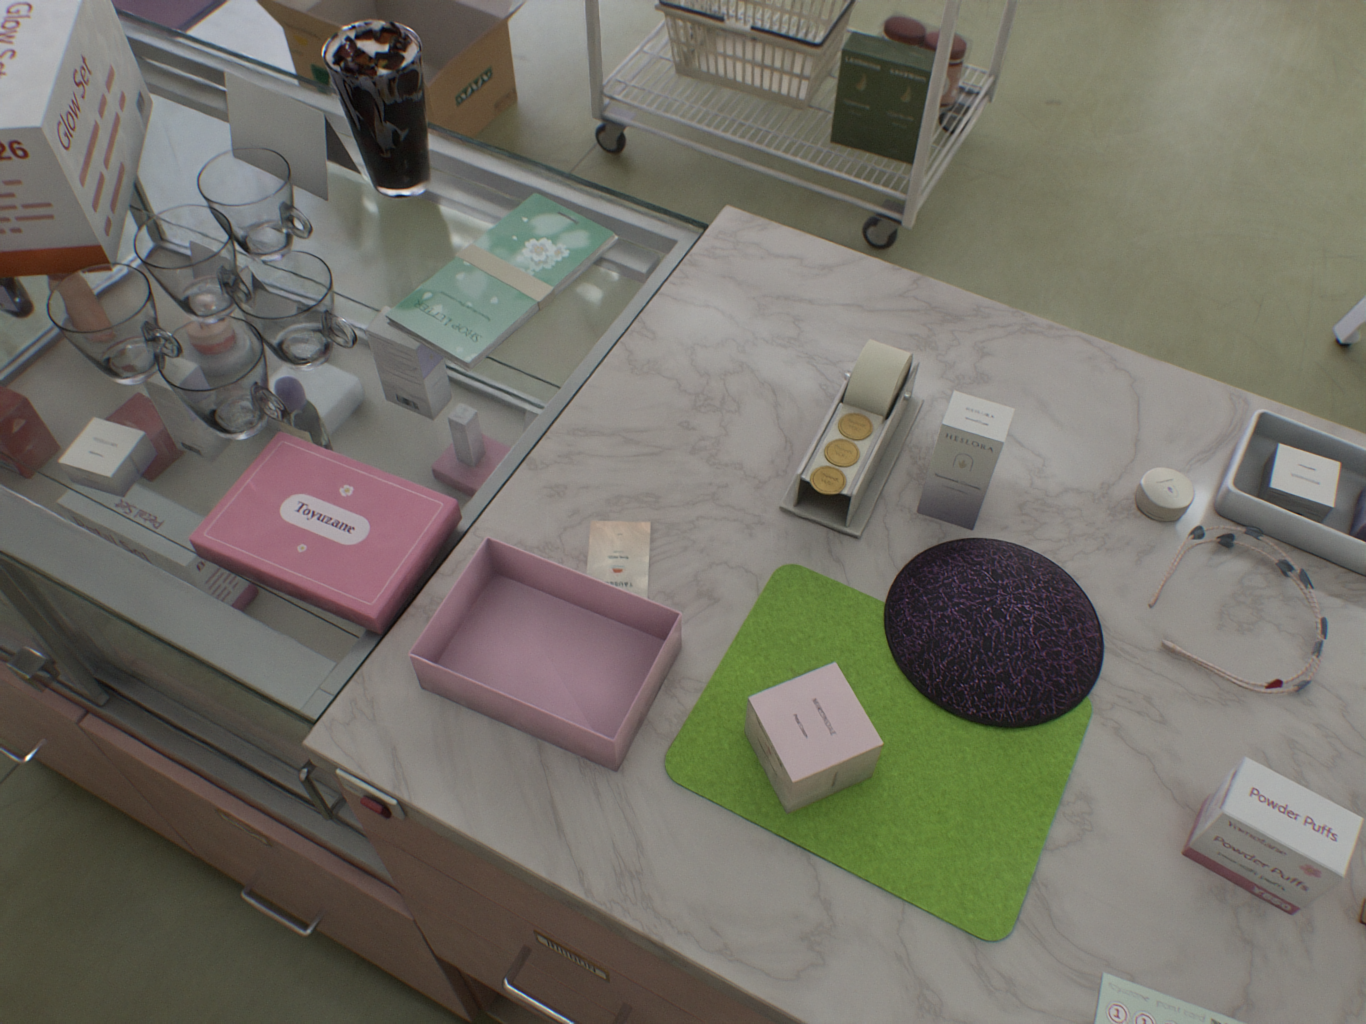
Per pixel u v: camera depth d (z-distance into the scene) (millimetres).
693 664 876
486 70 2633
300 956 1641
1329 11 3044
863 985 744
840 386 1039
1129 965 753
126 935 1655
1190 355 2328
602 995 981
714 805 813
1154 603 906
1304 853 720
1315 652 848
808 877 784
